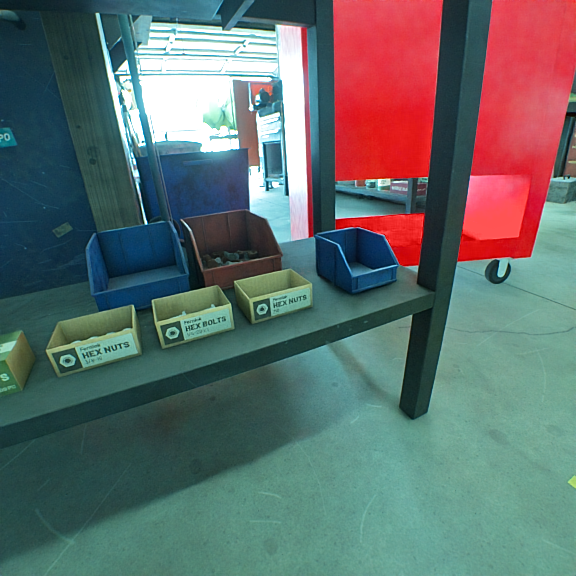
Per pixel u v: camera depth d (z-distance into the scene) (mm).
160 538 450
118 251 618
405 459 553
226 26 529
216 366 374
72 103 543
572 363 747
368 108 836
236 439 617
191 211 1191
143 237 630
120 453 593
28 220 840
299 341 416
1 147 755
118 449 602
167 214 914
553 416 606
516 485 487
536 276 1245
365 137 868
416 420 632
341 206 2843
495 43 797
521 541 412
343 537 441
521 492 476
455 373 752
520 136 914
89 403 320
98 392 329
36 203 834
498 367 759
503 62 820
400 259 1043
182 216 1183
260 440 613
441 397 684
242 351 388
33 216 842
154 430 644
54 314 507
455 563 398
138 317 482
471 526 438
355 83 806
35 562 419
